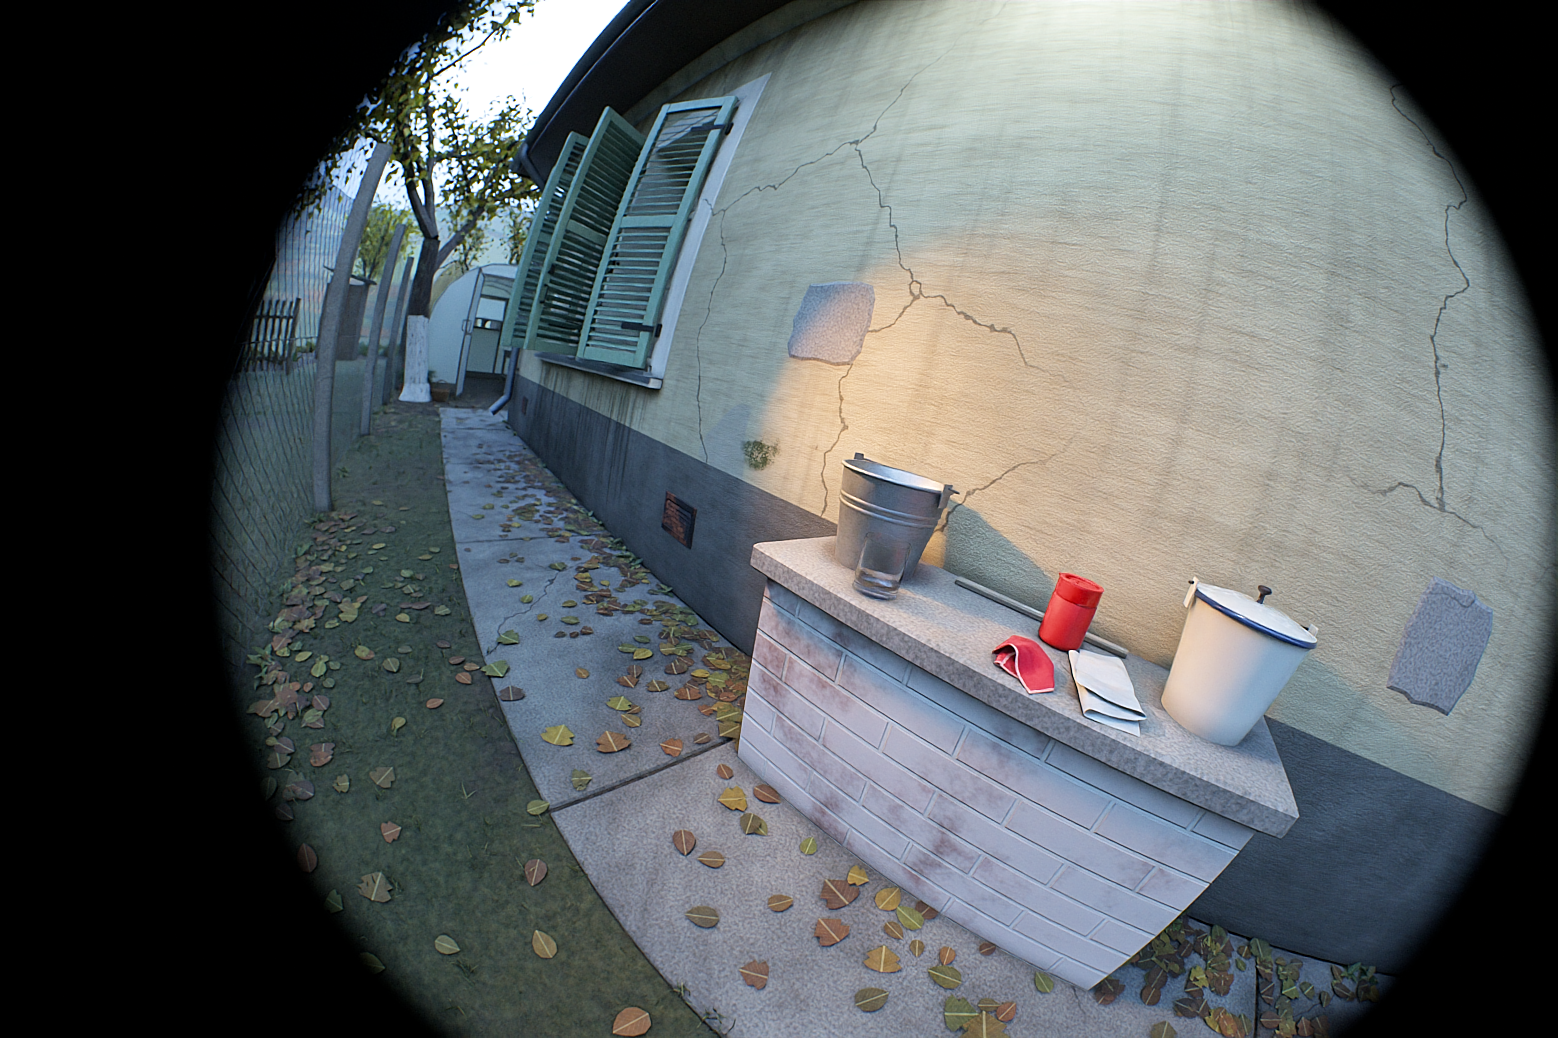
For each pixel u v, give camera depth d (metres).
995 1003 0.495
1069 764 0.562
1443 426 0.412
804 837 0.812
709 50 1.514
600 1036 0.280
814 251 1.202
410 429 2.471
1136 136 0.683
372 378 1.873
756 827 0.795
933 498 0.809
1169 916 0.458
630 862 0.608
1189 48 0.537
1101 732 0.511
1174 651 0.756
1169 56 0.575
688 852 0.677
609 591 1.502
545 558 1.553
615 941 0.448
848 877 0.734
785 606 0.848
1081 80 0.716
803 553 0.870
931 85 0.942
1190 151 0.624
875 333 1.098
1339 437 0.556
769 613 0.875
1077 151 0.765
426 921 0.280
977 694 0.607
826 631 0.794
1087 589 0.698
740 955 0.511
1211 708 0.513
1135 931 0.485
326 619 0.639
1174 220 0.681
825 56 1.159
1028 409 0.900
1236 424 0.673
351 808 0.336
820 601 0.757
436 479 1.824
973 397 0.966
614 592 1.519
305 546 0.778
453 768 0.579
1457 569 0.405
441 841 0.427
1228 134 0.564
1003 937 0.615
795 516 1.276
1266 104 0.485
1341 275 0.501
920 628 0.684
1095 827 0.537
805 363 1.233
